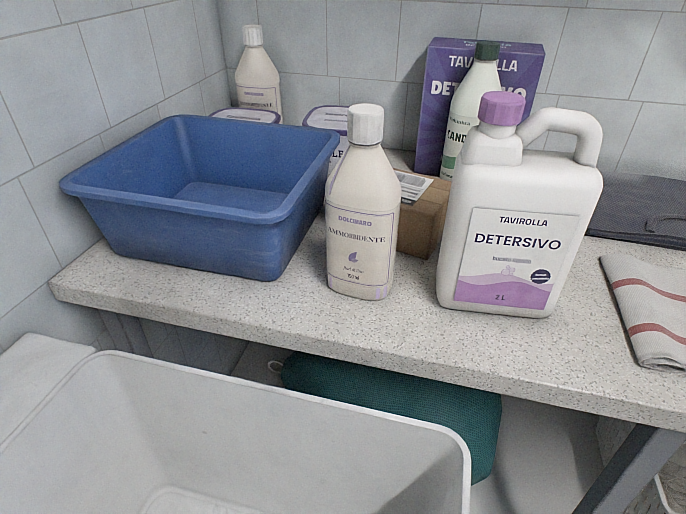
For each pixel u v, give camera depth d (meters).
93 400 0.575
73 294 0.617
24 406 0.502
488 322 0.562
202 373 0.542
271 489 0.652
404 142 0.990
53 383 0.527
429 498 0.552
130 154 0.693
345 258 0.558
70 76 0.602
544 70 0.836
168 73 0.802
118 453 0.633
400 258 0.670
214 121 0.780
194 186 0.844
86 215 0.668
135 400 0.612
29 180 0.567
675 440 0.529
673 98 0.810
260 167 0.801
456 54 0.754
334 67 0.932
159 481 0.721
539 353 0.522
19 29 0.524
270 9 0.896
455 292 0.546
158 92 0.784
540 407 1.211
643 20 0.754
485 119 0.443
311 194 0.677
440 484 0.522
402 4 0.832
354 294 0.589
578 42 0.796
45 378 0.533
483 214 0.476
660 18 0.747
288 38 0.921
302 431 0.550
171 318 0.592
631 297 0.574
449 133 0.761
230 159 0.809
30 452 0.492
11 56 0.520
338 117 0.884
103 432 0.599
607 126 0.865
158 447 0.670
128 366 0.571
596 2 0.756
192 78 0.876
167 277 0.628
